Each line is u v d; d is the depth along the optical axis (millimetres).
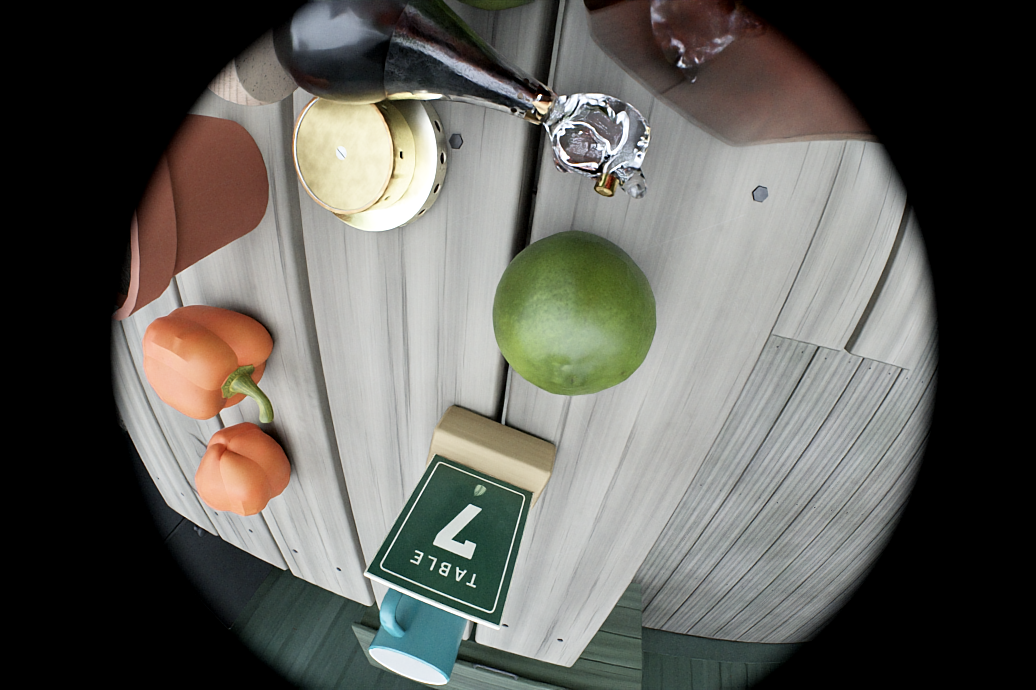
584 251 133
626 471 246
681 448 227
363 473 312
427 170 164
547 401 232
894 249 385
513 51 147
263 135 187
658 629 1711
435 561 175
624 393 217
